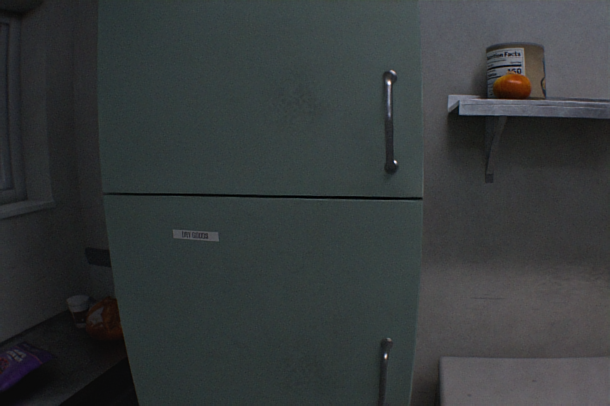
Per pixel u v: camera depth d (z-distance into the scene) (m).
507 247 1.056
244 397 0.693
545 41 0.935
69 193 1.436
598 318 0.995
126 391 1.166
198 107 0.624
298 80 0.570
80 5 1.361
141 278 0.717
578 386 0.818
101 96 0.681
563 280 1.017
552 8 0.911
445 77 1.036
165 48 0.626
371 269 0.583
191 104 0.627
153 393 0.766
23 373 0.865
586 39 0.896
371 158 0.558
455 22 1.001
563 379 0.861
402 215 0.557
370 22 0.526
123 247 0.718
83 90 1.409
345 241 0.588
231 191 0.629
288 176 0.598
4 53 1.245
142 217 0.692
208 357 0.700
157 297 0.712
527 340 1.073
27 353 0.941
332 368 0.628
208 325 0.687
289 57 0.568
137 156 0.675
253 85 0.591
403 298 0.575
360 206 0.573
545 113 0.715
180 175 0.653
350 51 0.541
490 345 1.110
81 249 1.499
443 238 1.107
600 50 0.888
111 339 1.148
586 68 0.911
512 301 1.072
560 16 0.908
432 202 1.102
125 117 0.671
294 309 0.630
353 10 0.530
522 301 1.063
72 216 1.453
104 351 1.105
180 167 0.651
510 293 1.071
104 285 1.529
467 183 1.064
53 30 1.283
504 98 0.782
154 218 0.684
